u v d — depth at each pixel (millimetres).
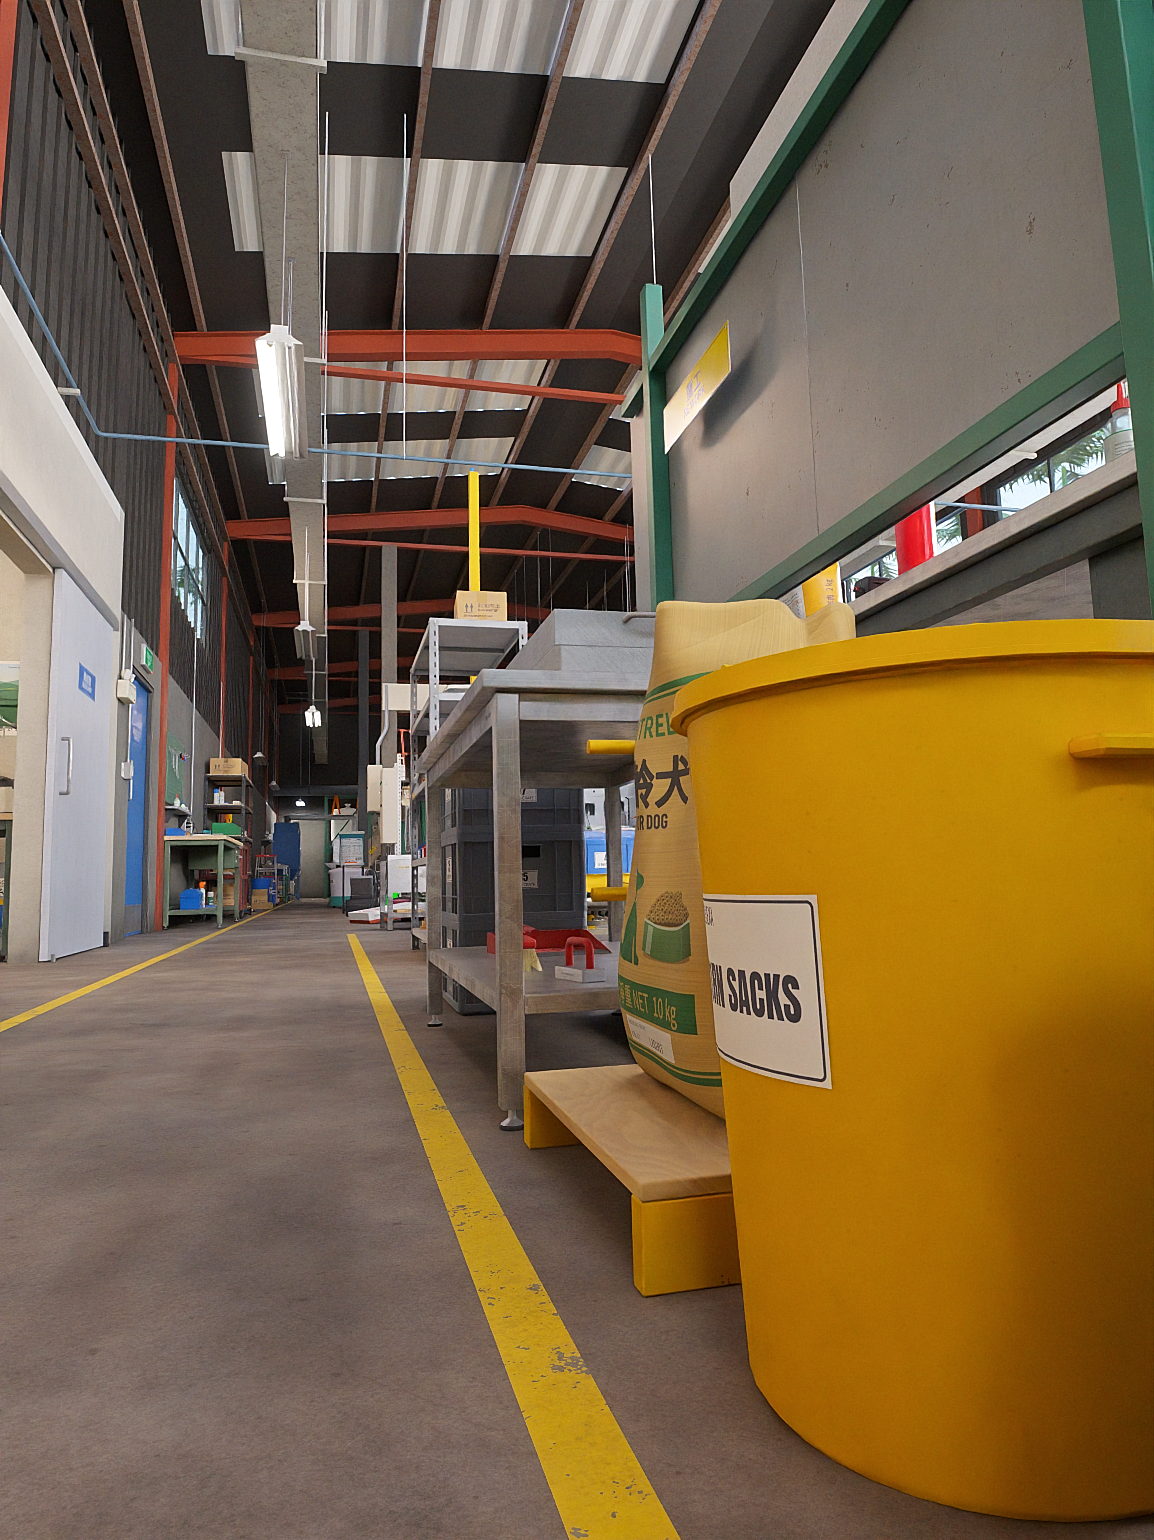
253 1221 1076
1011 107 1285
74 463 5681
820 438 1801
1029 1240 544
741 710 659
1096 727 556
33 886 5080
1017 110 1274
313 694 18024
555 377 11409
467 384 9840
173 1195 1171
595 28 6559
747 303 2120
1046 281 1225
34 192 4937
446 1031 2434
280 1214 1098
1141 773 560
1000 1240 547
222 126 6902
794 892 621
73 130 5552
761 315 2050
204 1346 780
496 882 1501
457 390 11392
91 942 5957
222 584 13741
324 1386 714
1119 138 1042
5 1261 965
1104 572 1229
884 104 1587
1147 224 1009
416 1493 584
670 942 1107
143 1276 925
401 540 16240
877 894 583
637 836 1195
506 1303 851
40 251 4983
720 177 8161
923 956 568
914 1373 563
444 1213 1091
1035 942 551
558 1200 1127
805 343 1858
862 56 1609
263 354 4441
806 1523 547
